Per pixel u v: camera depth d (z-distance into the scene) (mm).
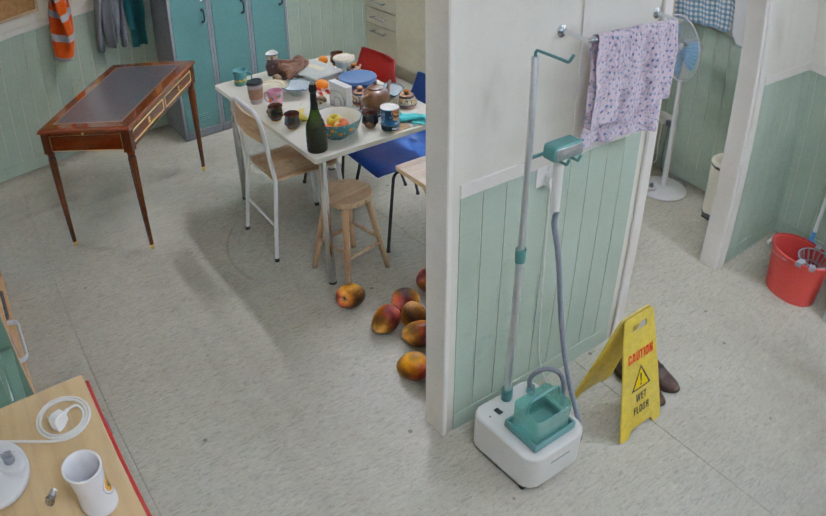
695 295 3478
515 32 2014
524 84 2137
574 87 2280
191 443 2741
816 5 3143
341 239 3936
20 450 1386
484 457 2687
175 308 3452
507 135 2199
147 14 4771
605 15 2206
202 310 3439
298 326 3338
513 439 2503
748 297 3451
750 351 3117
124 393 2962
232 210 4211
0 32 4124
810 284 3265
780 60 3108
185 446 2727
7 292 3560
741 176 3325
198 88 4855
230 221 4110
